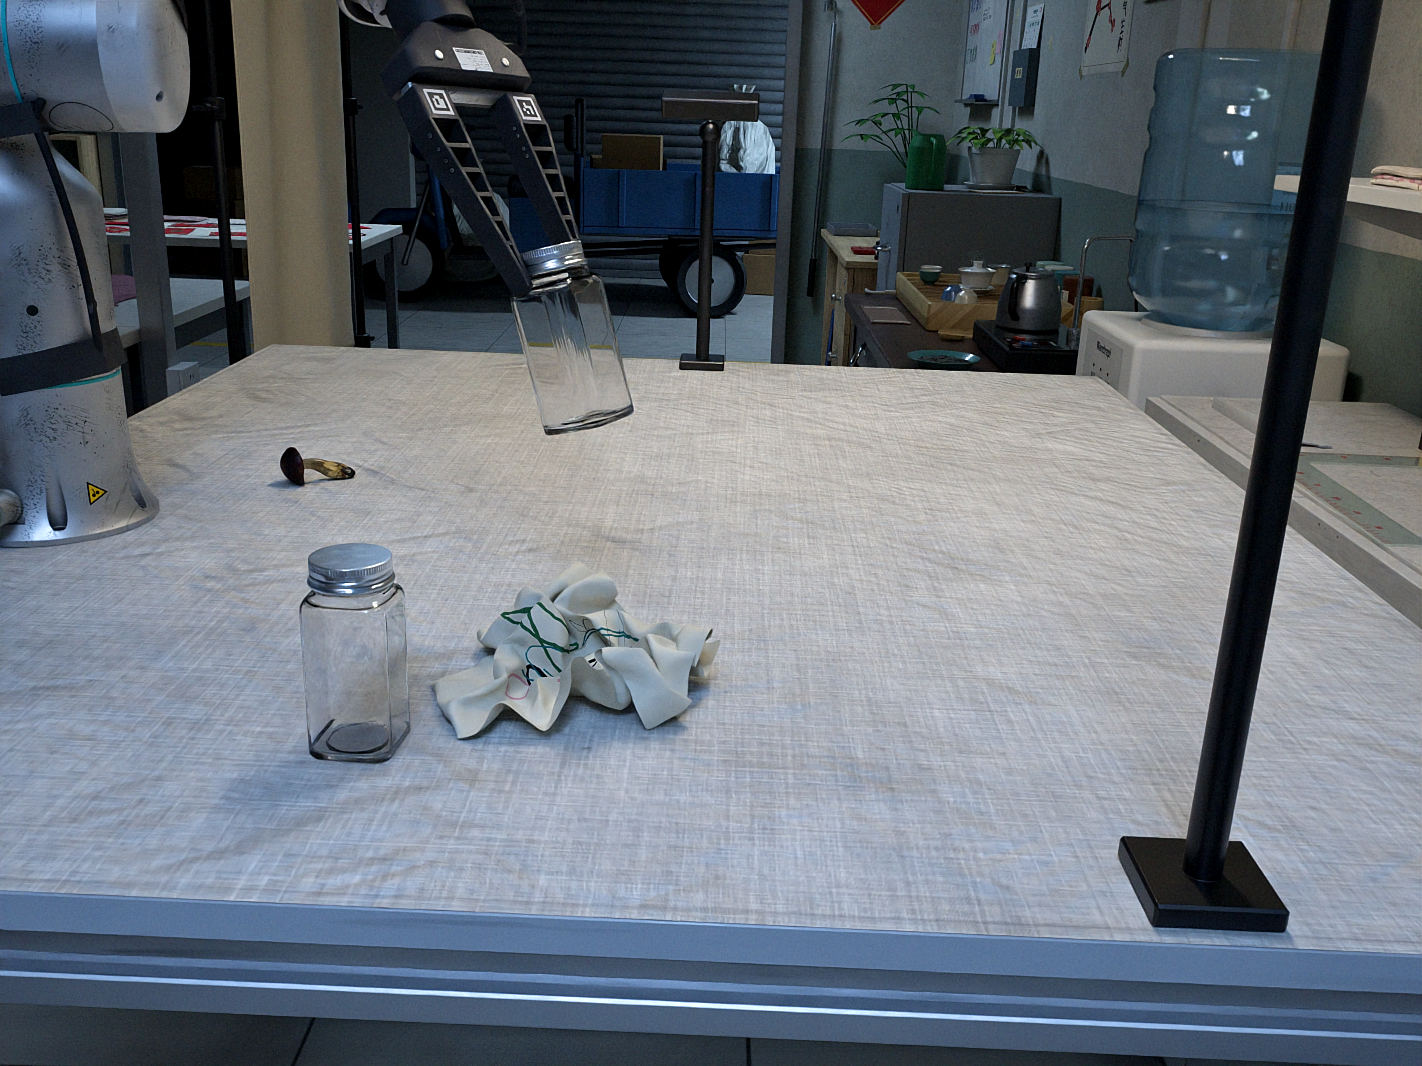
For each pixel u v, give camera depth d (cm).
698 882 60.8
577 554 103.7
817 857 63.2
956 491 124.5
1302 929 58.9
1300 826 67.5
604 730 75.1
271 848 62.3
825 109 541.2
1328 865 64.1
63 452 101.4
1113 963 58.1
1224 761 58.2
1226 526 116.8
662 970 60.0
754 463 131.6
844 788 69.7
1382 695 83.4
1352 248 199.3
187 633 86.2
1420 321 179.4
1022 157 418.4
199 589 93.7
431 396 155.4
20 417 99.4
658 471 127.6
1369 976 57.9
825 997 61.3
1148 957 57.9
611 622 82.5
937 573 102.4
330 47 263.4
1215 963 57.9
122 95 94.3
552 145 83.8
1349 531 128.3
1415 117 182.6
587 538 107.5
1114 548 109.8
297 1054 175.3
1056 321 282.0
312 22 253.3
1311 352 52.4
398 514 111.9
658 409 153.0
